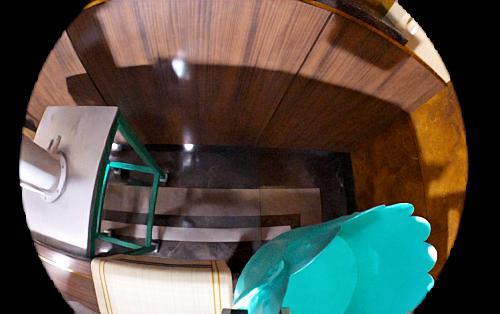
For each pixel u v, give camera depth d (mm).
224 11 323
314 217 1102
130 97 578
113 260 257
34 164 199
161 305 233
